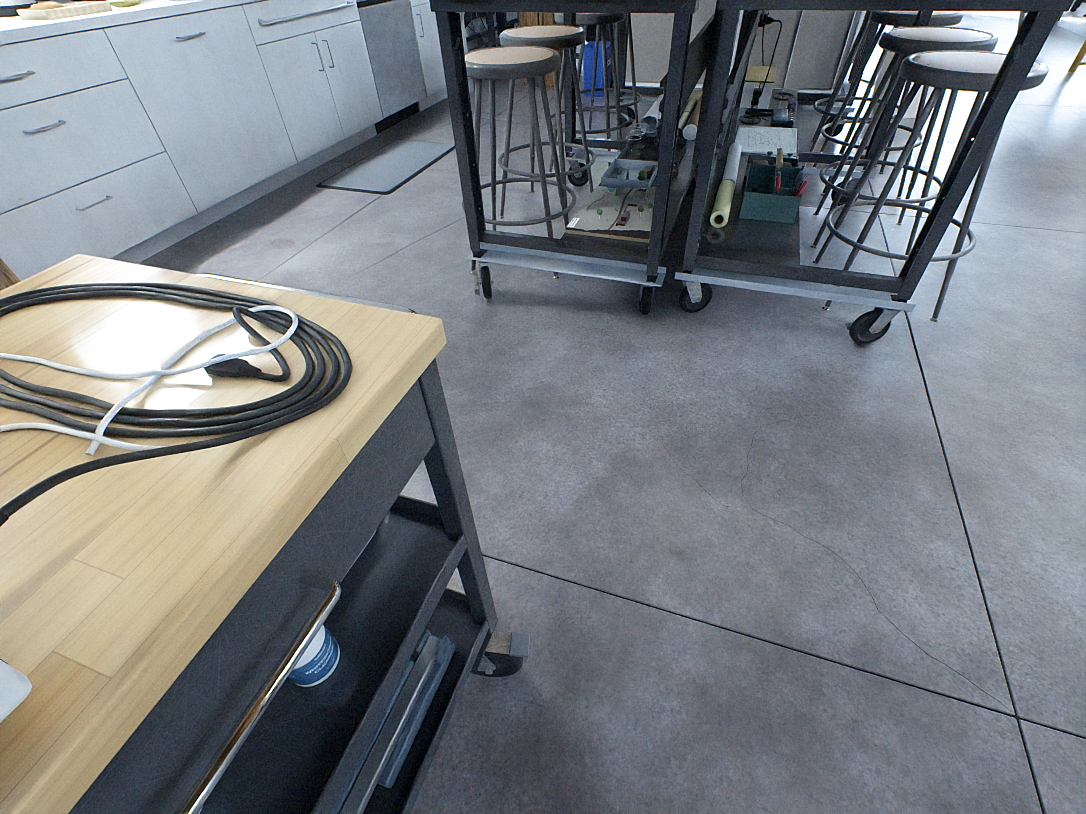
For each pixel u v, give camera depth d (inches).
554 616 42.39
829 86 147.29
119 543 12.13
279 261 89.63
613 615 42.30
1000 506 48.80
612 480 52.47
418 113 157.84
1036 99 148.40
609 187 83.73
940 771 34.02
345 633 23.80
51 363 17.11
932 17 82.08
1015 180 105.75
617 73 117.32
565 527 48.58
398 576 25.81
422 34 147.44
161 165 88.05
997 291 75.79
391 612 24.46
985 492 50.01
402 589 25.30
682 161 91.80
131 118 82.34
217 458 14.01
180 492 13.19
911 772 34.03
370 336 17.98
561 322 73.38
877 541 46.50
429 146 132.86
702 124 93.51
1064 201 97.68
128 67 80.53
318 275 85.56
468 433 57.94
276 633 14.34
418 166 122.03
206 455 14.10
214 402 15.69
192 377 16.61
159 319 19.20
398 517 28.39
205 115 93.43
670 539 47.30
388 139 139.38
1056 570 43.97
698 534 47.59
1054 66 177.15
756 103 116.50
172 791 12.02
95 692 9.75
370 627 23.97
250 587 13.05
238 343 17.92
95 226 80.67
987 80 52.76
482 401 61.75
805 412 58.73
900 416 57.81
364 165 123.72
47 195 74.25
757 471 52.75
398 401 17.03
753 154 93.13
